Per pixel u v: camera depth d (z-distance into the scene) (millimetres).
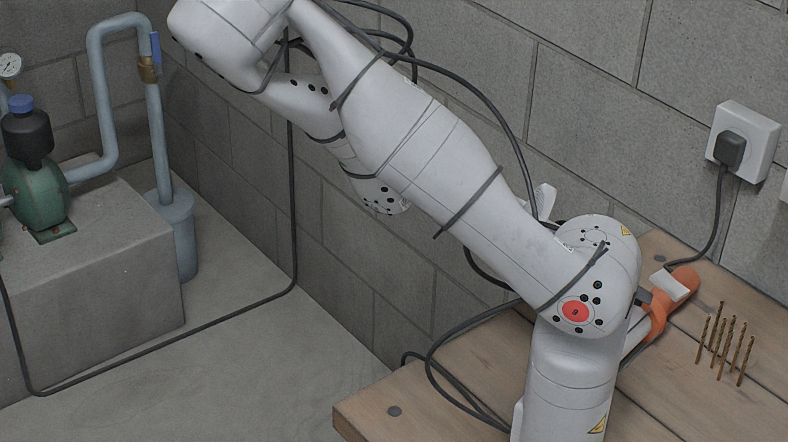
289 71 2335
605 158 1668
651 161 1592
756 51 1374
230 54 963
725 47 1410
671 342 1405
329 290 2601
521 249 987
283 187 2594
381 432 1269
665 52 1494
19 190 2299
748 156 1408
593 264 977
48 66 2814
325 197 2443
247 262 2801
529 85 1746
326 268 2571
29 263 2310
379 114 969
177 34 965
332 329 2606
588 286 983
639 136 1593
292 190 2525
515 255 991
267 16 967
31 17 2715
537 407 1119
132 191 2529
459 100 1910
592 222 1035
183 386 2443
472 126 1908
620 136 1624
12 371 2332
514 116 1805
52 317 2328
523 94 1766
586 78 1636
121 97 3006
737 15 1377
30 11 2705
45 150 2247
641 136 1589
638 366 1368
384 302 2404
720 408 1313
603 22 1566
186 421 2359
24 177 2291
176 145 3034
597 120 1651
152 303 2496
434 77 1944
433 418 1289
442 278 2173
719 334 1335
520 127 1803
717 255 1556
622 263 1003
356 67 970
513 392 1326
